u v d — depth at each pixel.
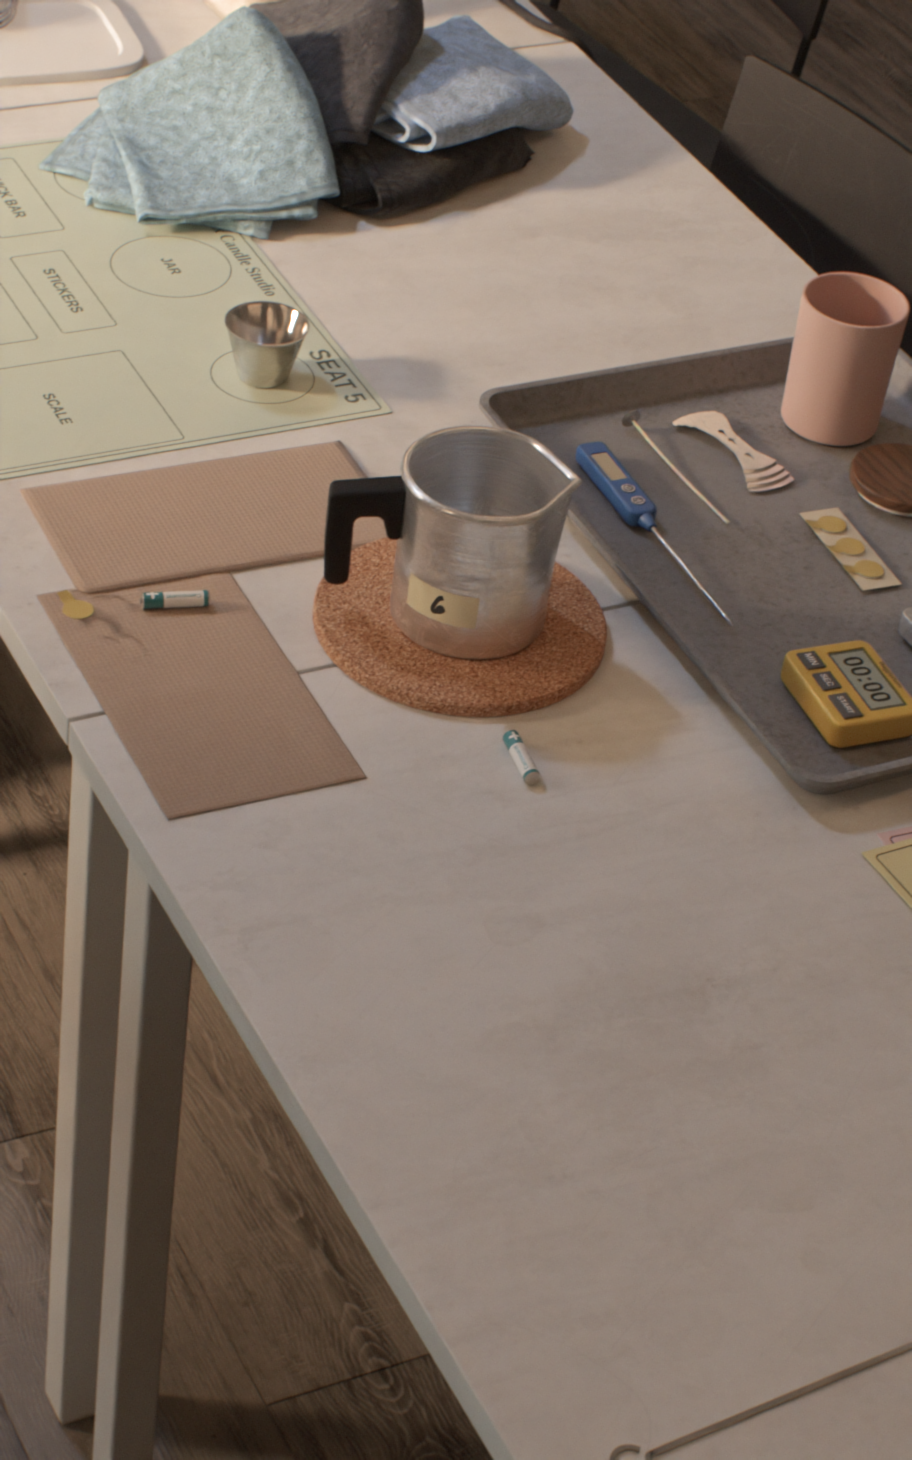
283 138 2.335
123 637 1.907
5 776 2.932
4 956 2.738
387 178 2.358
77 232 2.290
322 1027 1.657
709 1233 1.571
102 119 2.424
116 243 2.284
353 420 2.133
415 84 2.403
